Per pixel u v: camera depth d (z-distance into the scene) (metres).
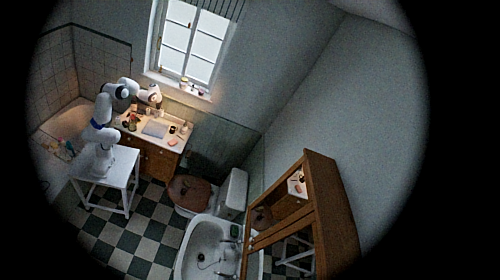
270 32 1.316
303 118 1.223
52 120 1.657
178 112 1.908
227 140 2.024
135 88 1.341
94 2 1.376
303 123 1.196
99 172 1.236
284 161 1.239
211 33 1.549
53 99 1.643
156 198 2.024
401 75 0.579
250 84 1.589
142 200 1.947
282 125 1.525
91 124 1.094
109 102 1.134
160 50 1.667
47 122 1.613
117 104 2.012
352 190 0.617
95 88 1.930
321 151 0.898
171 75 1.802
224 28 1.507
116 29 1.495
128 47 1.570
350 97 0.836
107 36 1.532
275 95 1.609
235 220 1.622
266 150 1.651
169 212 1.957
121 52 1.611
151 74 1.746
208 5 1.262
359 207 0.554
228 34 1.515
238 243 1.139
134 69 1.707
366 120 0.686
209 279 1.081
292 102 1.513
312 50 1.333
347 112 0.819
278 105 1.664
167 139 1.766
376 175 0.545
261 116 1.769
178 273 0.972
